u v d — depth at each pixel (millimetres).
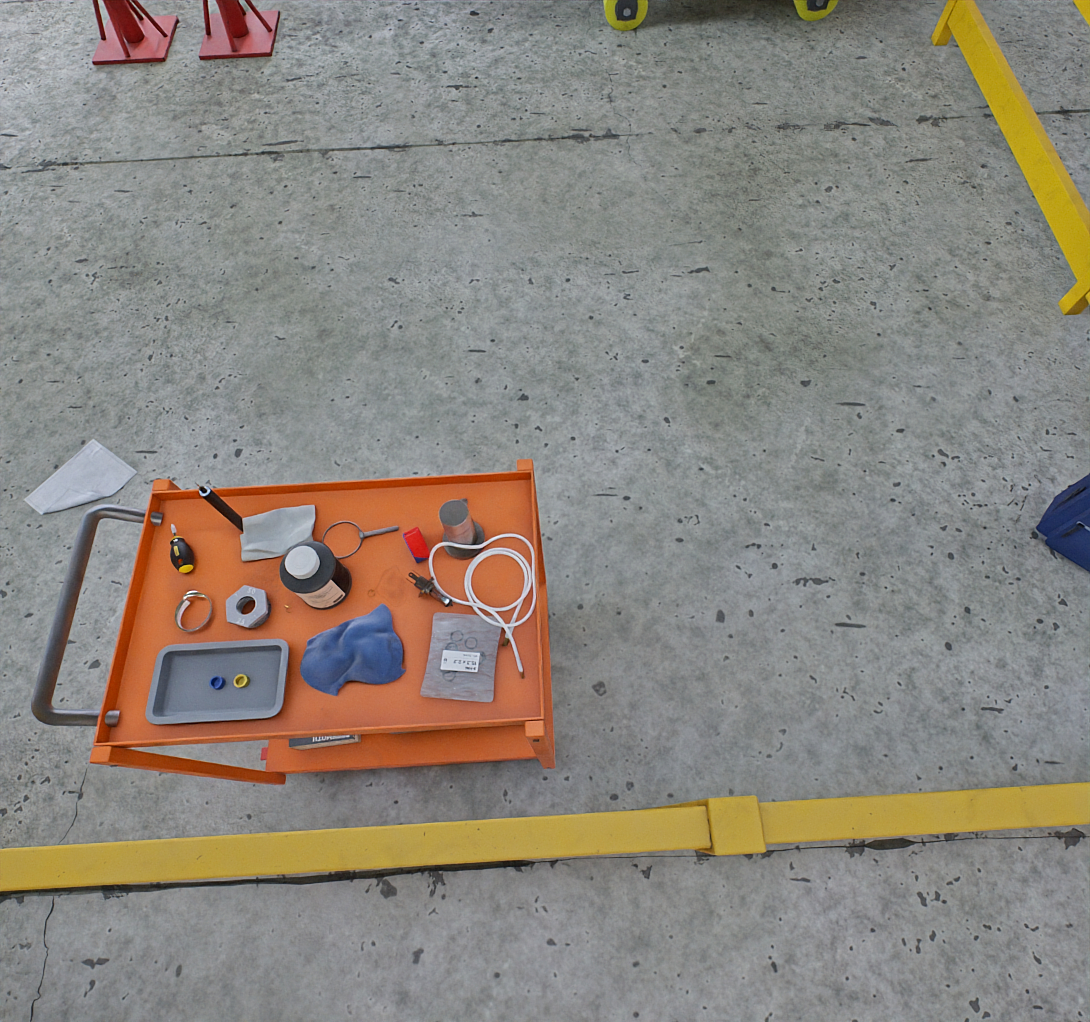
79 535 1159
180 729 1087
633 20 3216
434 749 1652
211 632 1155
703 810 797
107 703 1085
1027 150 2613
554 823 794
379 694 1106
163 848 790
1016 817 788
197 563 1210
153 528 1237
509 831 791
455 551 1199
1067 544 2009
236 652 1131
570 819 795
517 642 1139
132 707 1103
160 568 1208
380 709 1095
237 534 1234
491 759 1642
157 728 1088
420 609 1167
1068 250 2437
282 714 1095
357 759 1645
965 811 792
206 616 1168
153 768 1159
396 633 1149
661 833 787
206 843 791
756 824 781
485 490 1264
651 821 793
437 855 782
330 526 1229
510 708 1093
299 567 1069
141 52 3215
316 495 1265
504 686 1108
